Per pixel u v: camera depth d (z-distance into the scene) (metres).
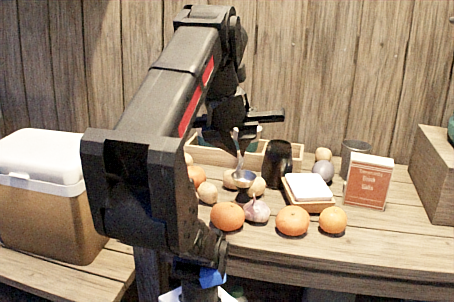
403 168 1.073
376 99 1.054
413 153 1.012
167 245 0.326
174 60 0.374
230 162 1.026
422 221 0.806
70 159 0.993
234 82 0.519
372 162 0.810
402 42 0.975
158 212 0.307
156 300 0.865
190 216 0.343
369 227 0.786
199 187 0.847
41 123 1.360
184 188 0.315
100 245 1.150
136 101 0.333
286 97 1.115
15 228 1.078
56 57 1.237
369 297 1.164
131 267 1.099
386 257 0.687
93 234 1.096
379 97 1.050
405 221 0.806
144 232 0.320
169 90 0.341
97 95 1.256
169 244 0.322
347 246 0.721
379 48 0.997
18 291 1.441
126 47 1.166
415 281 0.699
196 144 1.127
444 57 0.959
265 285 1.221
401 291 0.715
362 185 0.836
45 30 1.206
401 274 0.665
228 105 0.535
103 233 0.339
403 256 0.689
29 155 1.004
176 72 0.360
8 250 1.111
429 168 0.859
